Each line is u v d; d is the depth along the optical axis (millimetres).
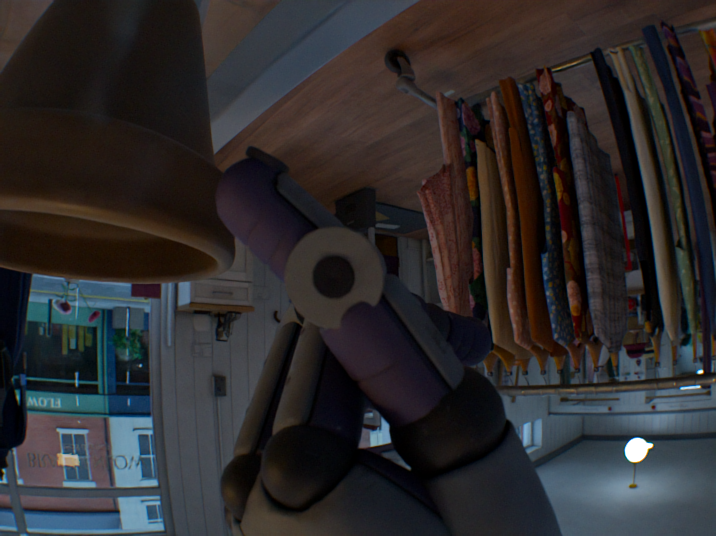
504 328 1231
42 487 1969
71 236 159
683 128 837
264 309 3262
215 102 237
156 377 2673
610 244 1147
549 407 5672
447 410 78
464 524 72
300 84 1702
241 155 2348
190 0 131
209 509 2663
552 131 1145
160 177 94
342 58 1539
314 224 84
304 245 81
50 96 81
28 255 142
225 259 127
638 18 1156
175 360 2754
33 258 145
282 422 83
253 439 96
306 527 71
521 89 1209
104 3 98
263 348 3199
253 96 214
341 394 87
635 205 951
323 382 88
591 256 1000
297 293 82
